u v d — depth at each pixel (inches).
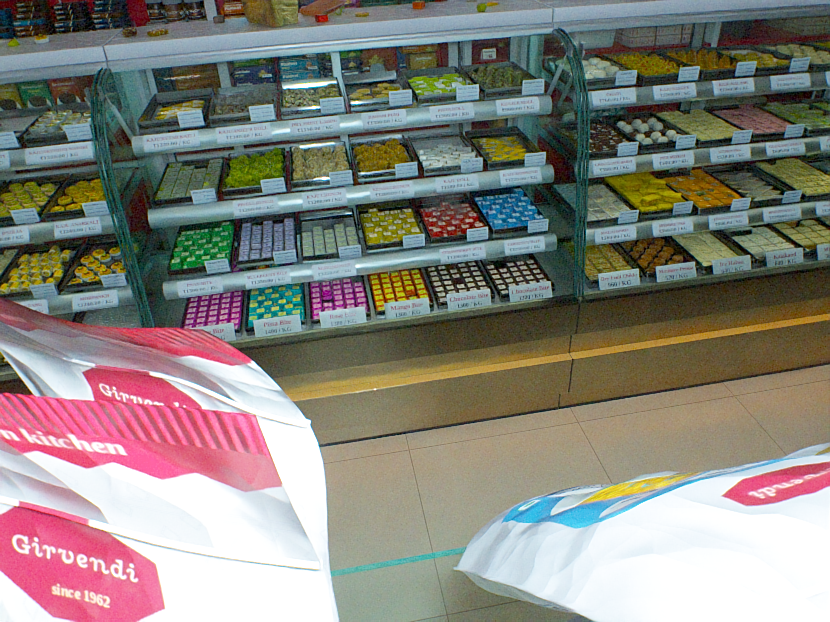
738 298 79.84
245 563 6.09
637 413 87.61
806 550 5.71
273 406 7.29
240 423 4.34
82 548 6.74
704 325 83.24
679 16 73.68
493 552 12.12
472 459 82.08
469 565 13.66
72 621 7.12
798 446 81.12
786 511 6.48
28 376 10.07
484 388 80.71
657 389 90.45
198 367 6.89
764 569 5.58
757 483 7.64
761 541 6.08
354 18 71.05
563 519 10.16
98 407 4.50
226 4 111.39
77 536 6.68
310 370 74.27
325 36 68.60
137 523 6.04
